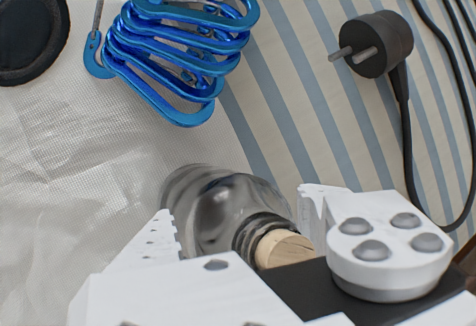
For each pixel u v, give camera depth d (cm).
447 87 25.2
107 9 17.1
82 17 16.7
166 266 6.7
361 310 5.5
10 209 16.5
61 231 17.5
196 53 18.1
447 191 26.1
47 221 17.2
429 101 24.6
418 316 5.2
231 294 5.7
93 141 17.7
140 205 18.8
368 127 22.9
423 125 24.6
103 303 5.5
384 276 5.3
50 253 17.4
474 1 26.1
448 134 25.6
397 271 5.3
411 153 23.6
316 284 6.4
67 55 16.8
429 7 24.1
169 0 16.4
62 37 16.4
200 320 5.0
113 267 8.2
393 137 23.7
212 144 19.6
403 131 23.4
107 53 16.2
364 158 23.0
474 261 144.0
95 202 18.0
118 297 5.7
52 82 16.7
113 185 18.2
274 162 21.0
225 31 16.5
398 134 23.8
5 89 15.8
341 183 22.6
